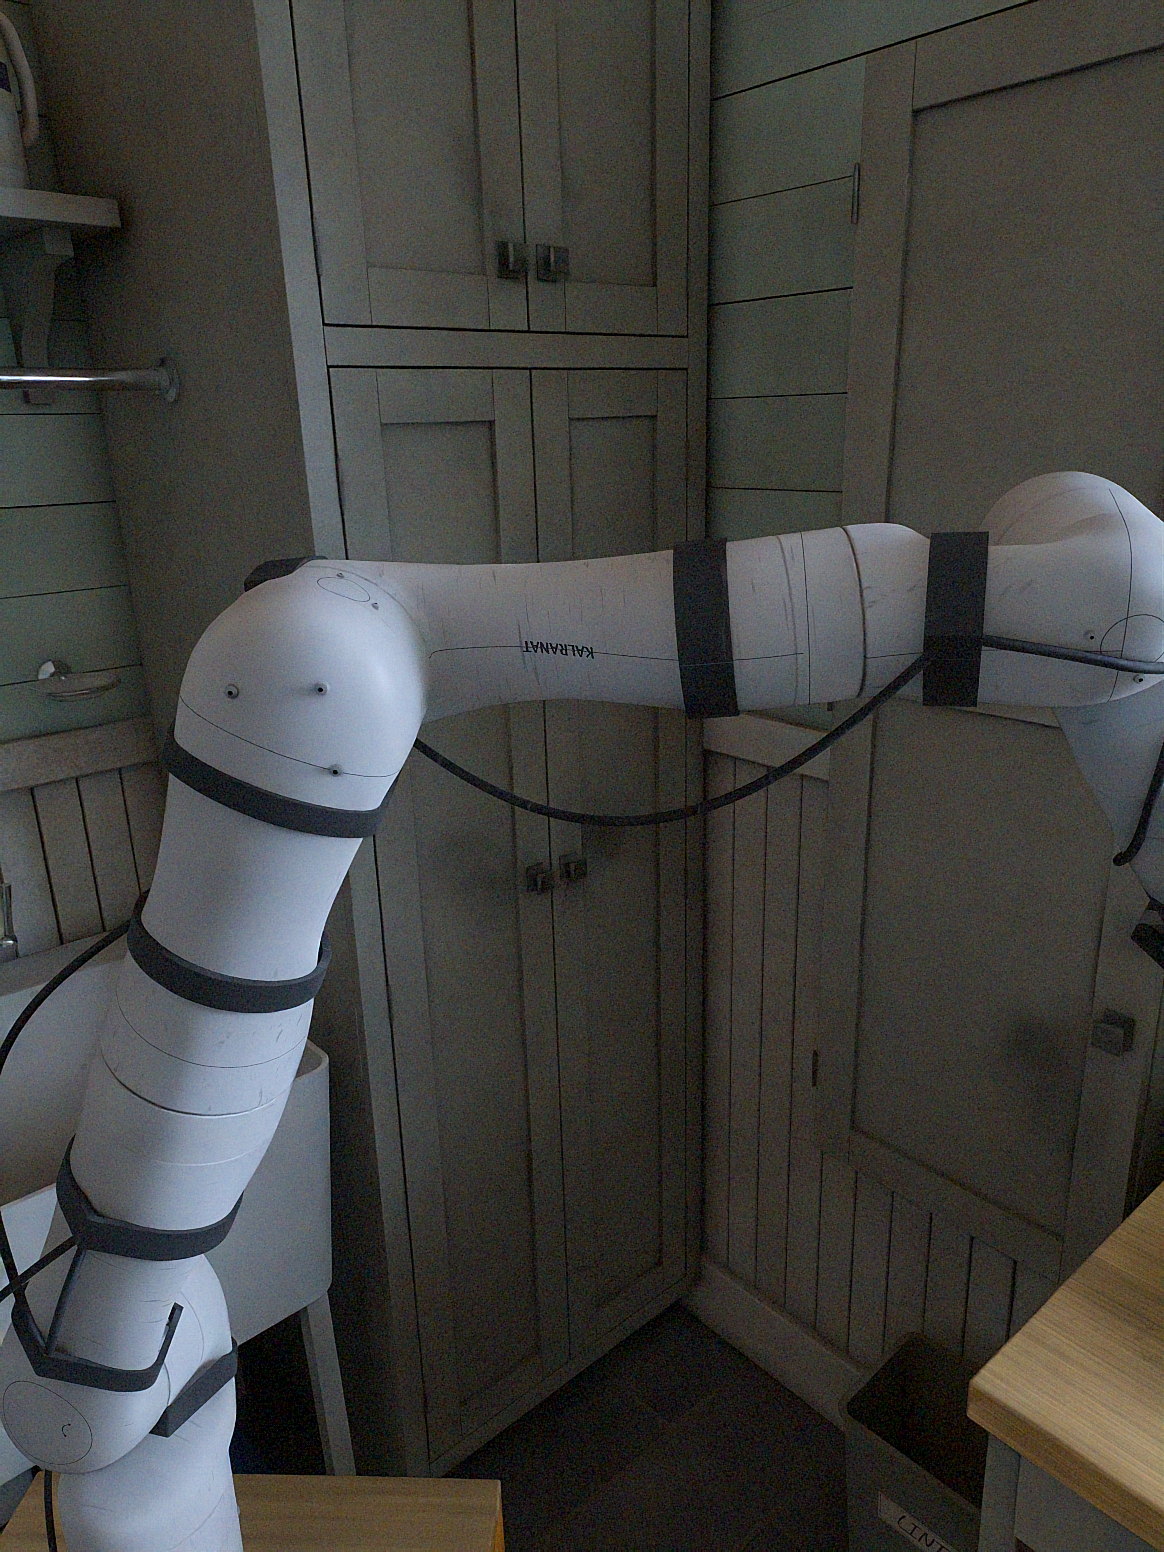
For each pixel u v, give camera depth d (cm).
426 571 48.3
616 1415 191.2
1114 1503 77.0
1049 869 117.0
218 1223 55.0
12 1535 84.2
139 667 173.1
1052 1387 83.4
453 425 132.1
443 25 120.7
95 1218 52.4
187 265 129.4
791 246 144.1
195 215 125.2
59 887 172.6
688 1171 196.3
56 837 170.6
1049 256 103.1
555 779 154.5
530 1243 173.9
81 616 165.9
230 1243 134.8
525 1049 163.0
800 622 42.6
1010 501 46.1
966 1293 162.9
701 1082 196.5
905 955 133.5
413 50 119.1
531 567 47.6
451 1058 154.3
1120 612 40.4
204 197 122.7
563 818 48.9
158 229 132.7
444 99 122.5
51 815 169.4
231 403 129.5
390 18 116.7
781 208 144.0
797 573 42.8
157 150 128.2
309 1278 144.9
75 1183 53.8
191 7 115.4
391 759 43.6
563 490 144.1
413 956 144.9
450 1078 155.1
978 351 110.0
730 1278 200.8
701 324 153.6
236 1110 51.0
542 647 47.2
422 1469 167.8
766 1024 180.6
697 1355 202.5
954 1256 162.7
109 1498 63.9
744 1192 194.5
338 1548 82.1
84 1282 55.1
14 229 136.9
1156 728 46.2
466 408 131.9
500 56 125.0
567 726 153.8
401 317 123.8
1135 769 47.0
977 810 121.7
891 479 120.2
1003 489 111.2
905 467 118.6
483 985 155.3
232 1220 56.2
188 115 121.1
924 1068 135.4
